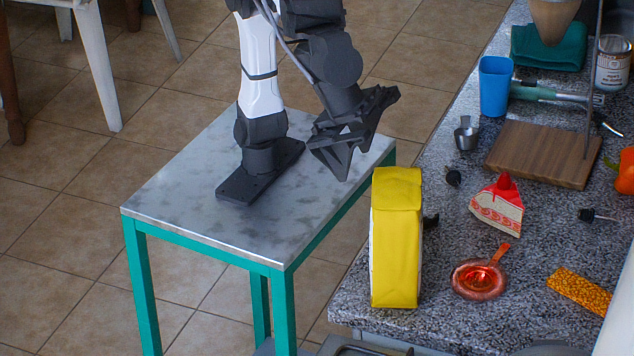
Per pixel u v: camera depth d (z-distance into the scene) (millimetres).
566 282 1957
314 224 2117
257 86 2074
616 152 2251
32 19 4494
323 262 3389
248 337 3168
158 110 3995
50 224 3551
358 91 1795
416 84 4073
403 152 3777
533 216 2113
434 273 2007
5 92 3740
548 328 1898
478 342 1879
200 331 3190
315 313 3232
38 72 4204
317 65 1711
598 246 2046
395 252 1872
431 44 4268
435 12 4441
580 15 2735
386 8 4473
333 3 1743
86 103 4041
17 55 4297
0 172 3757
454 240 2070
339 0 1746
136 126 3927
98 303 3283
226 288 3317
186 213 2150
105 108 3874
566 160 2209
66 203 3626
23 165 3781
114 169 3751
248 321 3215
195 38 4344
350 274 2011
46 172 3749
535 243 2057
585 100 2353
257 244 2080
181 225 2125
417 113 3940
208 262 3402
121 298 3296
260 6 1967
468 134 2279
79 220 3562
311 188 2196
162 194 2194
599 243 2052
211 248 2108
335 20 1741
